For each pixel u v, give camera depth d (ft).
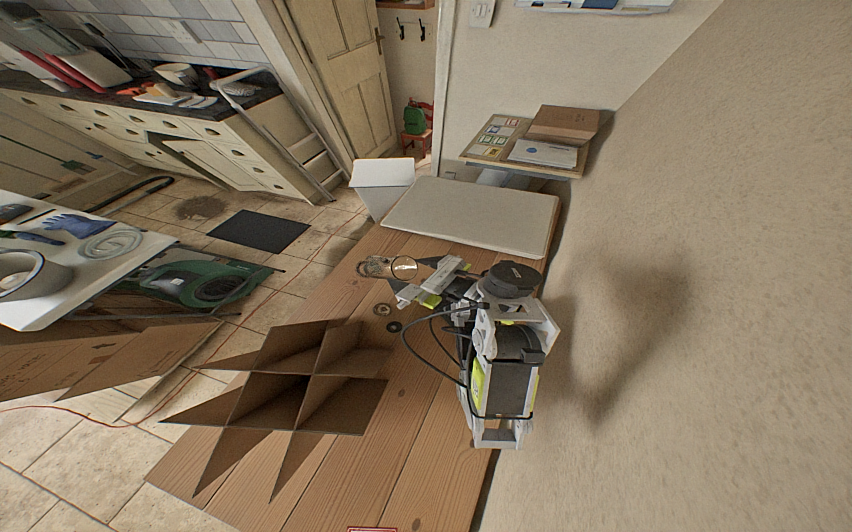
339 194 6.198
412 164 3.870
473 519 1.259
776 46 1.073
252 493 1.249
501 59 2.548
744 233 0.779
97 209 5.851
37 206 2.797
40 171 5.197
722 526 0.509
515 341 0.696
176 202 6.052
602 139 2.659
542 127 2.489
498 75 2.718
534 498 0.980
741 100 1.094
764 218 0.749
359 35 3.971
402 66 5.173
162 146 4.326
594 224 1.767
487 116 3.293
